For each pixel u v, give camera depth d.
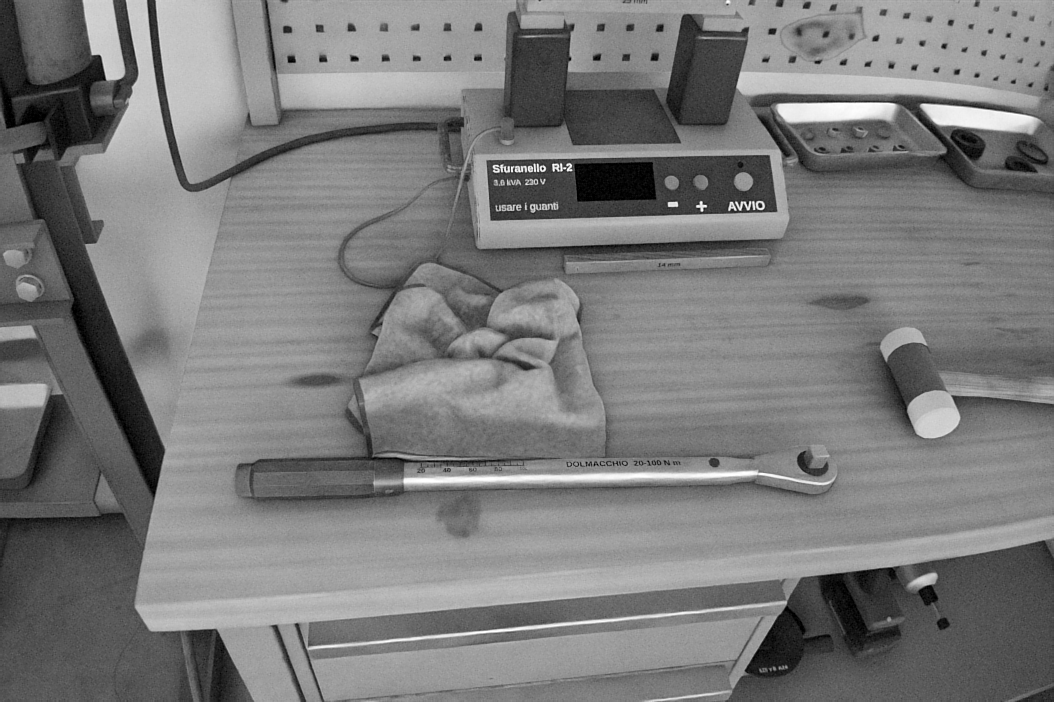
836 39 1.020
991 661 1.242
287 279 0.783
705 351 0.744
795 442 0.670
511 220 0.810
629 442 0.660
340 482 0.584
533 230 0.815
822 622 1.294
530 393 0.653
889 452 0.668
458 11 0.939
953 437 0.684
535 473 0.604
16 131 0.612
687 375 0.720
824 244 0.877
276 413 0.660
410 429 0.644
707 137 0.870
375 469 0.590
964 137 1.064
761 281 0.824
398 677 0.748
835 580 1.352
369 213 0.870
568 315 0.726
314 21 0.924
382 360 0.699
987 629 1.287
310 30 0.931
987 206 0.963
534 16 0.781
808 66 1.046
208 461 0.622
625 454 0.650
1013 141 1.104
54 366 0.914
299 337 0.726
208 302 0.753
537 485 0.607
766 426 0.681
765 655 1.158
